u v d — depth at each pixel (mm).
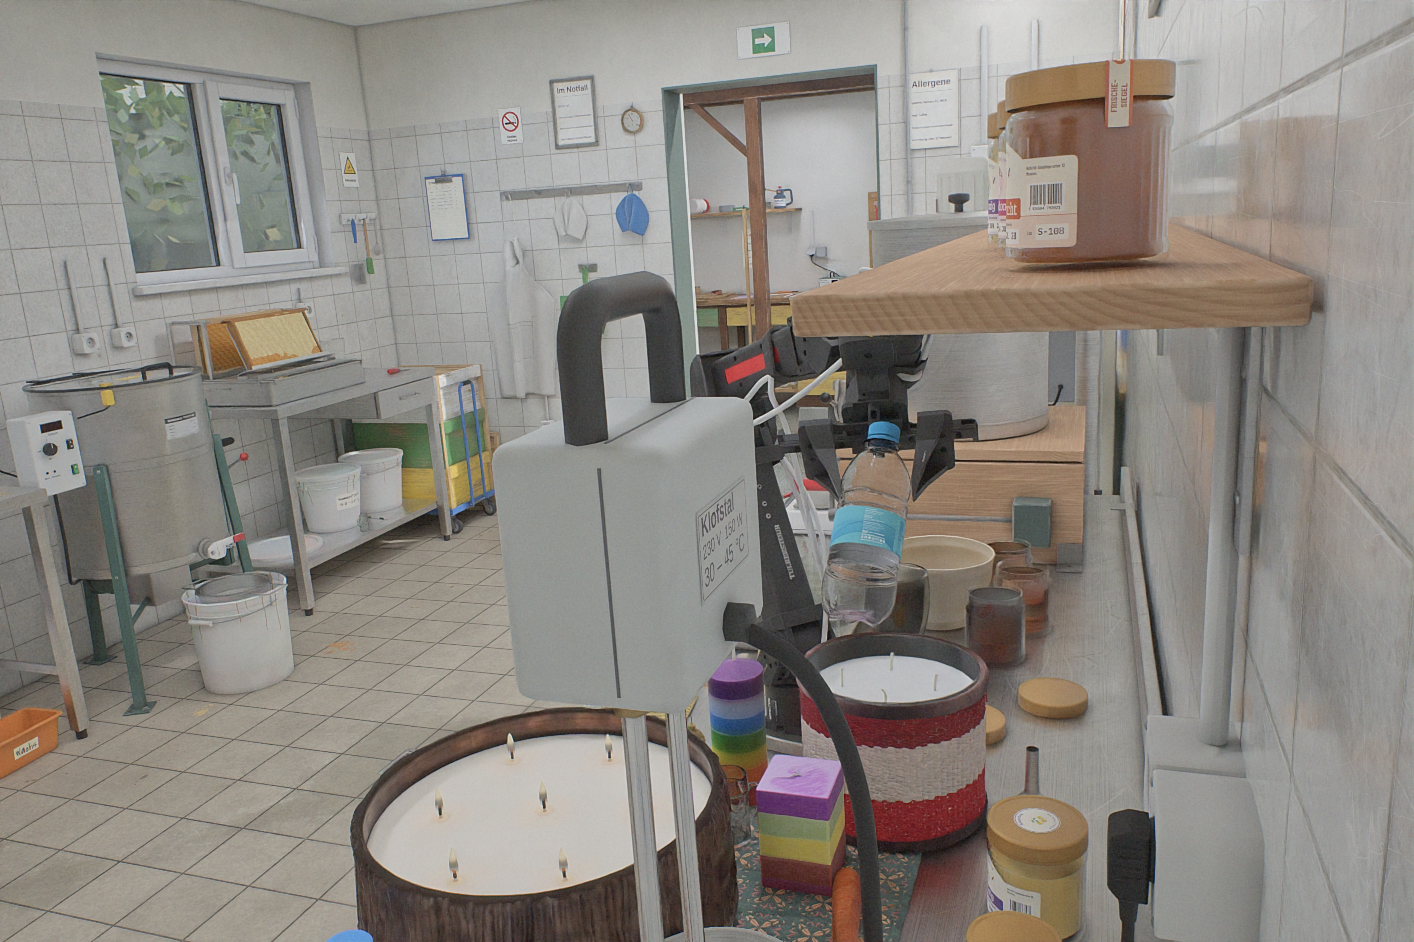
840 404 2032
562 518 320
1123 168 516
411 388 4870
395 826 941
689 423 338
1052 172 526
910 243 1808
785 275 8137
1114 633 1506
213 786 2971
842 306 493
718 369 1232
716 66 4803
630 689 326
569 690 334
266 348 4298
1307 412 457
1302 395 469
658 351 374
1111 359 2695
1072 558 1783
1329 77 428
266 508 4848
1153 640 1415
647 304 351
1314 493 440
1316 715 427
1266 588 550
